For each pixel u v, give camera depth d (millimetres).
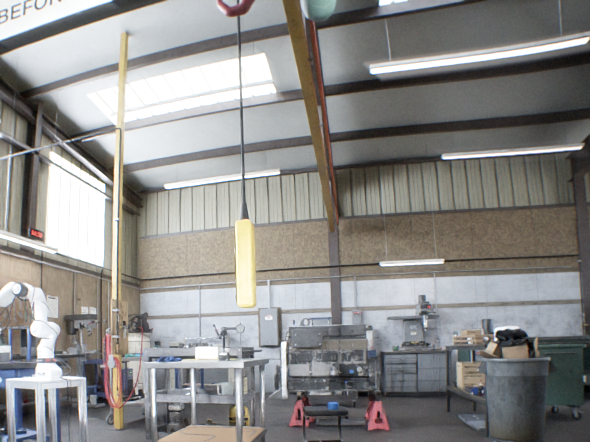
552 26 4827
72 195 7678
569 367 4367
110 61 5678
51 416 2977
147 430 3769
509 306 7610
